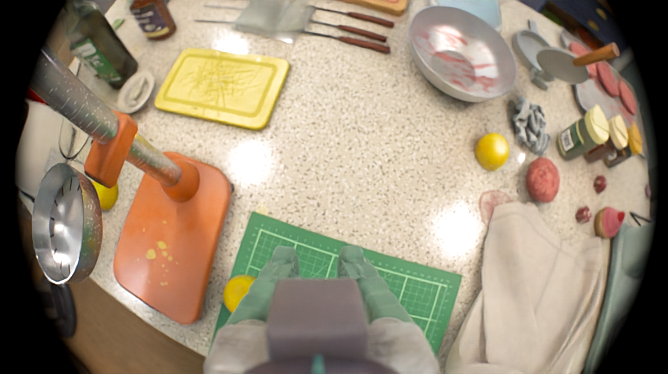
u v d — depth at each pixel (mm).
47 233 168
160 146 415
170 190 343
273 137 423
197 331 342
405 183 410
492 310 343
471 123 441
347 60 465
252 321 129
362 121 434
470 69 469
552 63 382
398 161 419
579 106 467
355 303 93
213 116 418
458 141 431
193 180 363
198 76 438
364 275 187
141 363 1047
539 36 494
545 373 289
